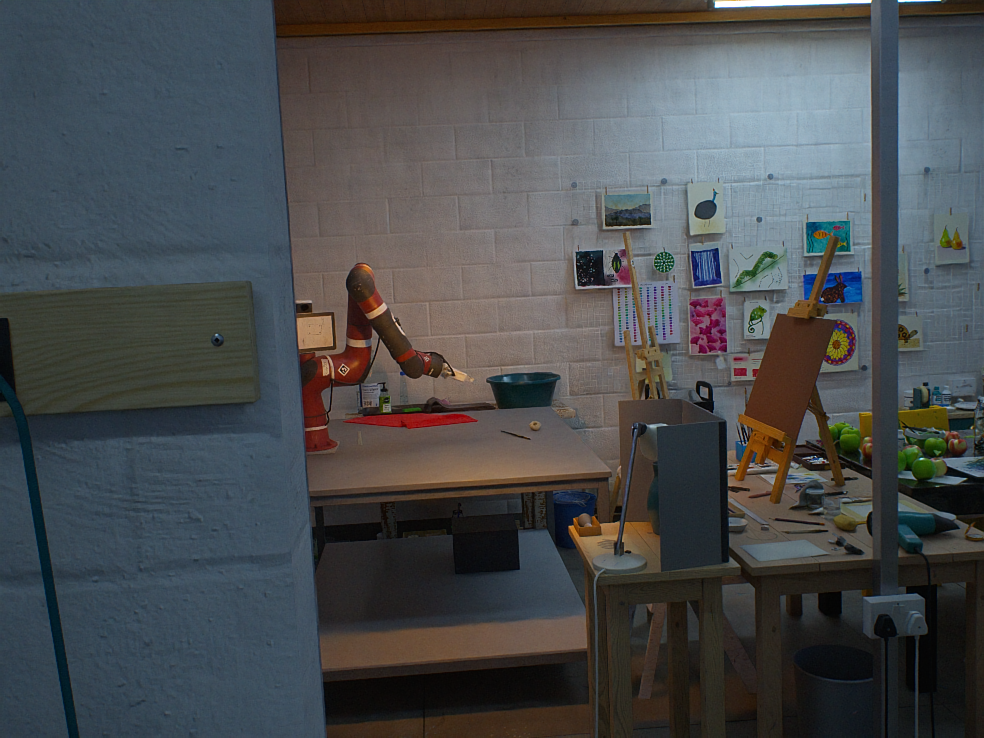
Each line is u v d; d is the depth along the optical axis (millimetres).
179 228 570
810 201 5416
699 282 5388
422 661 3211
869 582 2593
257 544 593
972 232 5505
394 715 3306
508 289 5349
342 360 3732
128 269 571
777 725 2611
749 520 2955
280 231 639
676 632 2946
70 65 555
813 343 3146
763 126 5351
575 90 5254
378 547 4556
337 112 5172
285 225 664
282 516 598
